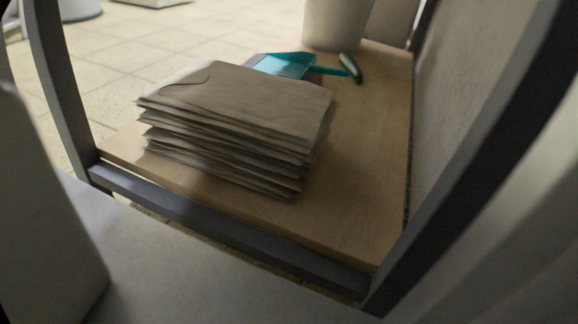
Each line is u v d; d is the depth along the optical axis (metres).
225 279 0.298
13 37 1.231
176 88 0.469
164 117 0.446
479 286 0.165
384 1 1.348
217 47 1.402
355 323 0.282
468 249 0.173
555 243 0.129
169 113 0.443
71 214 0.193
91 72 1.016
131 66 1.099
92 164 0.484
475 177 0.224
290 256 0.411
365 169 0.561
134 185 0.464
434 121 0.663
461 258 0.177
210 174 0.480
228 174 0.470
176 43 1.369
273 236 0.433
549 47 0.155
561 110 0.123
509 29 0.374
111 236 0.311
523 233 0.134
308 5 1.059
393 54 1.261
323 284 0.404
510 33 0.368
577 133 0.107
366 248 0.413
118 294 0.263
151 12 1.777
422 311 0.203
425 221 0.270
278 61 0.936
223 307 0.274
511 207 0.143
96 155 0.486
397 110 0.799
